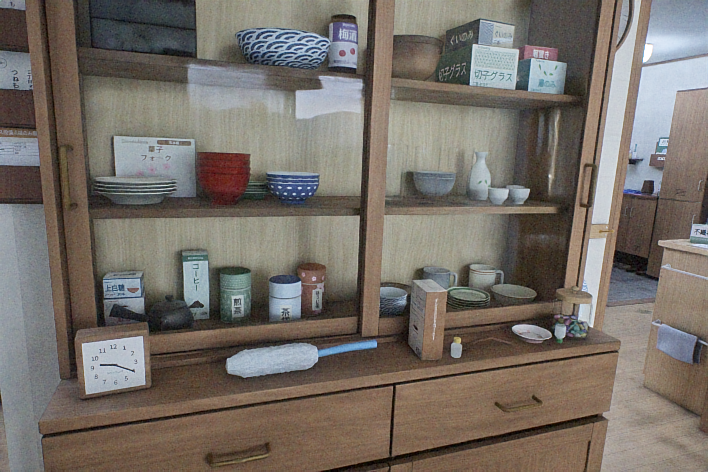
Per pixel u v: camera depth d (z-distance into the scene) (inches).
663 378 106.92
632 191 222.95
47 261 44.36
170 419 32.41
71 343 35.33
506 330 47.94
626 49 62.87
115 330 32.67
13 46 39.03
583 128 47.19
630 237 221.59
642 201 215.17
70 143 33.01
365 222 41.10
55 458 30.25
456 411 40.98
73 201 33.79
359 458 38.43
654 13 149.68
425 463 40.95
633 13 59.99
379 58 38.32
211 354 38.70
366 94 39.96
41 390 46.42
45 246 44.06
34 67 30.41
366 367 38.56
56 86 32.07
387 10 37.76
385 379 37.77
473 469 43.39
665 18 154.45
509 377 42.32
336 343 42.00
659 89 222.32
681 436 91.72
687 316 101.31
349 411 37.20
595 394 46.70
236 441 34.37
